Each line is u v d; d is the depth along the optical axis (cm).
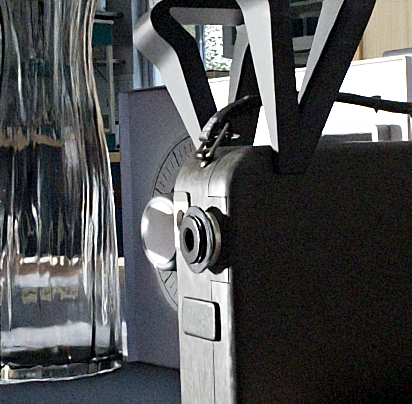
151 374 64.2
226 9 47.1
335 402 42.3
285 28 39.6
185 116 46.2
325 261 42.0
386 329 43.2
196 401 43.0
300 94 41.3
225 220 40.5
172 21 46.0
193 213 41.3
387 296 43.2
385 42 299.0
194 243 40.8
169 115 64.9
